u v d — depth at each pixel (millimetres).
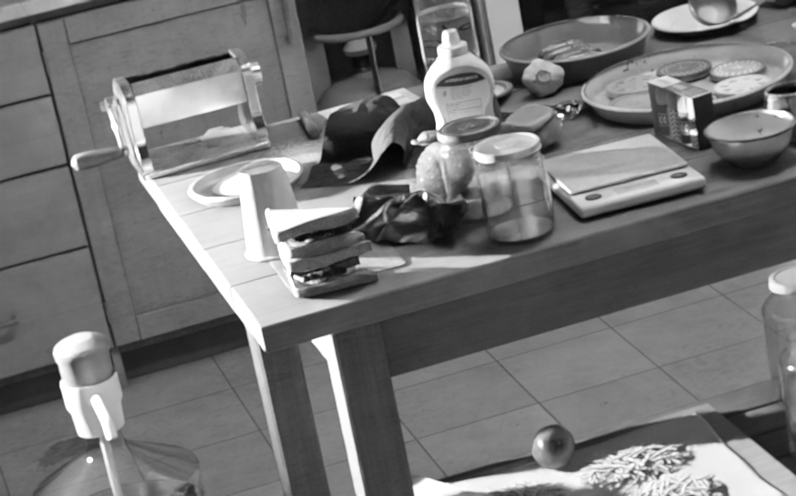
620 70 3394
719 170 2940
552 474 3515
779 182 2861
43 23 4511
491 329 2906
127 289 4715
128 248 4698
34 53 4521
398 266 2824
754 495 3324
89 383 3388
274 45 4664
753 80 3238
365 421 2879
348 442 2923
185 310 4765
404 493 2924
